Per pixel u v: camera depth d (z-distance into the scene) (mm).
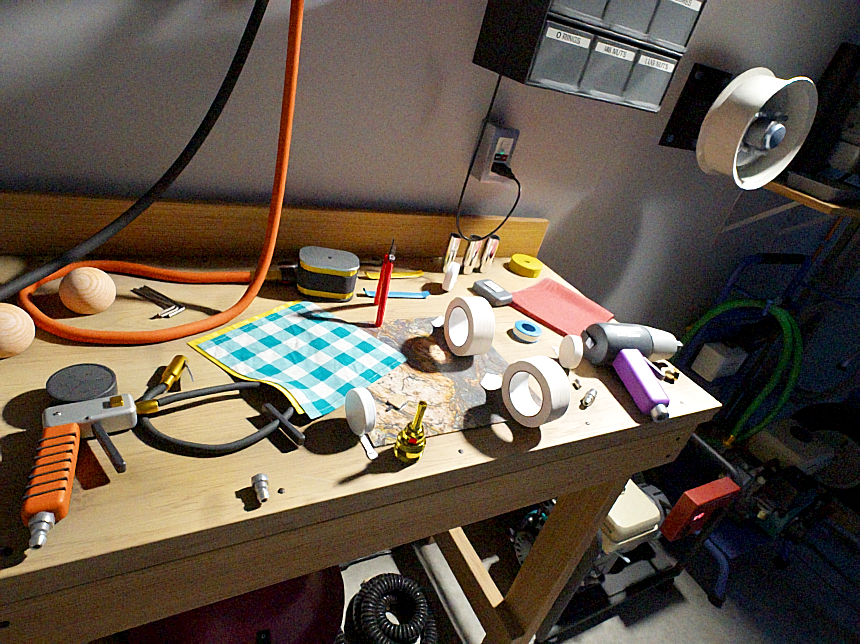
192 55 738
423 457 605
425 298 929
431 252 1076
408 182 1006
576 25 860
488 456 632
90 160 751
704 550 1822
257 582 551
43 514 423
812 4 1240
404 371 729
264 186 885
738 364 1675
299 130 861
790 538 1639
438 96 939
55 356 597
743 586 1731
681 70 1167
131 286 745
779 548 1919
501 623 1210
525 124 1056
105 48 691
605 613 1524
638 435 787
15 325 567
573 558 1066
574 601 1444
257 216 868
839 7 1288
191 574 496
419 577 1476
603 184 1249
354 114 887
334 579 993
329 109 864
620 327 857
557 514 1088
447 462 607
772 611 1675
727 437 1542
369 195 984
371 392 674
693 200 1445
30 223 727
